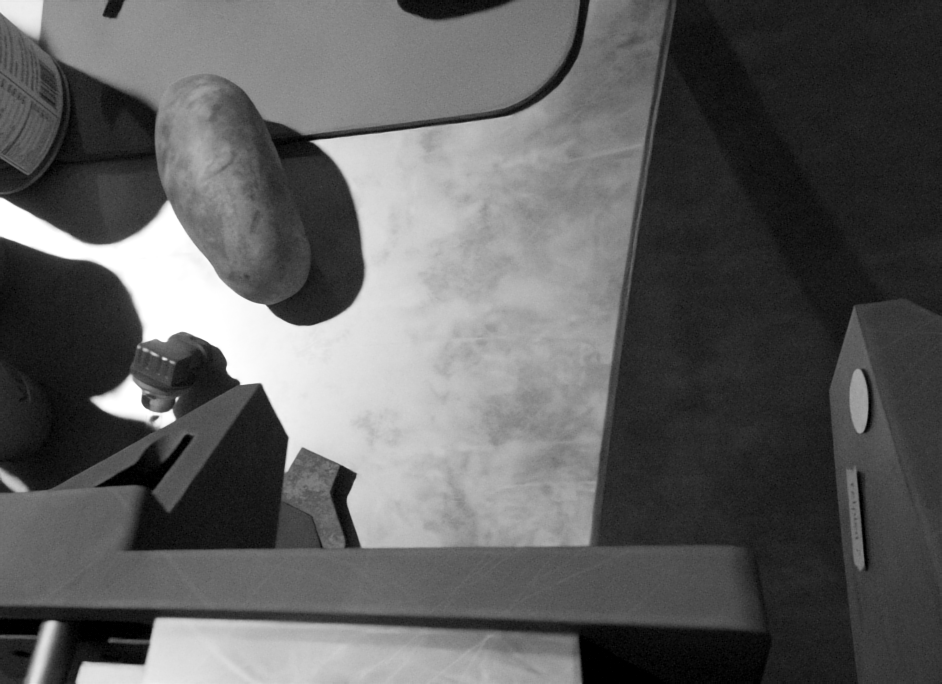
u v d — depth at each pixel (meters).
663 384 0.976
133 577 0.091
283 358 0.384
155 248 0.418
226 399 0.133
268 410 0.138
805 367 0.924
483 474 0.343
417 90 0.362
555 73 0.340
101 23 0.436
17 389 0.404
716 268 0.964
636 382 0.987
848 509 0.108
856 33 0.931
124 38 0.429
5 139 0.415
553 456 0.332
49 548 0.099
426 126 0.363
